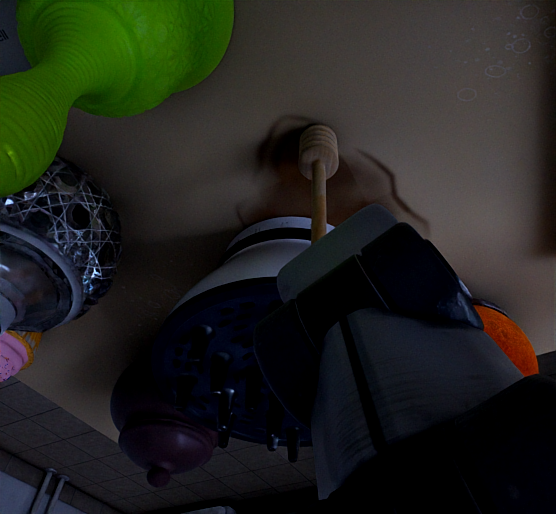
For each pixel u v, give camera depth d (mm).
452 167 267
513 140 255
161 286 342
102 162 275
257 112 251
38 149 115
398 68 232
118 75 163
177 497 2458
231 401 268
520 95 238
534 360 296
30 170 115
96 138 265
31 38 162
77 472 2311
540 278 320
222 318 230
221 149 266
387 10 215
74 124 260
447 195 280
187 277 334
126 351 395
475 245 304
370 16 217
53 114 123
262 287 213
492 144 257
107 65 158
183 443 332
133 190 287
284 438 306
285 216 295
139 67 167
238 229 304
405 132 254
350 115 249
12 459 2206
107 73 159
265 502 2378
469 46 224
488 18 216
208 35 209
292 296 58
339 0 214
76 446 2130
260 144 263
